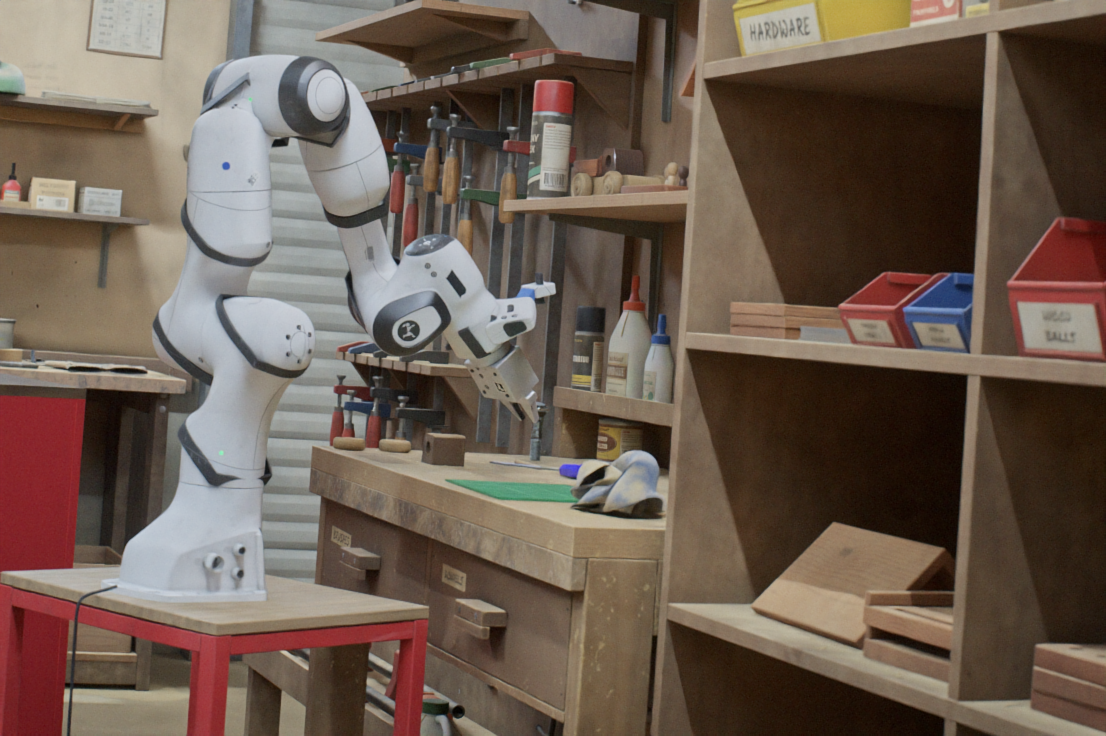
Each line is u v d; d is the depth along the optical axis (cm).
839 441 256.2
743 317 246.1
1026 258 196.1
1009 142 196.3
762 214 254.7
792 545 253.1
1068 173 198.4
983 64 221.4
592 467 270.6
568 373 391.0
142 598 270.0
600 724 248.2
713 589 249.1
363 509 322.0
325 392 666.1
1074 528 196.1
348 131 296.5
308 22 675.8
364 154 298.0
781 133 256.3
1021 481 194.4
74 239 648.5
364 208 302.2
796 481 253.8
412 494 302.1
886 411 258.7
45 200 633.8
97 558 626.2
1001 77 196.5
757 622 235.6
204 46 666.8
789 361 254.6
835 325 239.4
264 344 276.5
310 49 675.4
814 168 257.5
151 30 660.9
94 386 582.1
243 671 630.2
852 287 258.2
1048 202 197.4
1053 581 194.9
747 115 254.9
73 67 652.1
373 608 278.5
